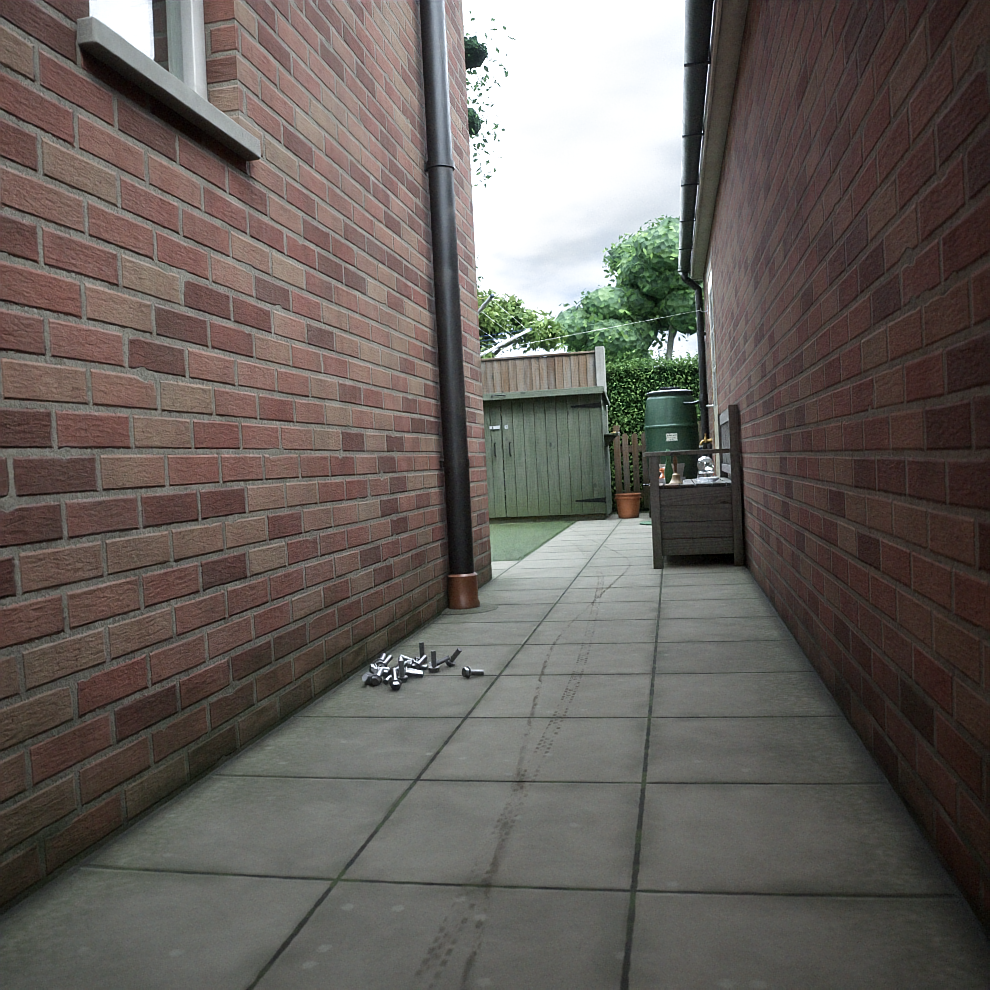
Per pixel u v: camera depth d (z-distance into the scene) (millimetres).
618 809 1630
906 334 1428
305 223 2603
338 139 2898
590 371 10259
